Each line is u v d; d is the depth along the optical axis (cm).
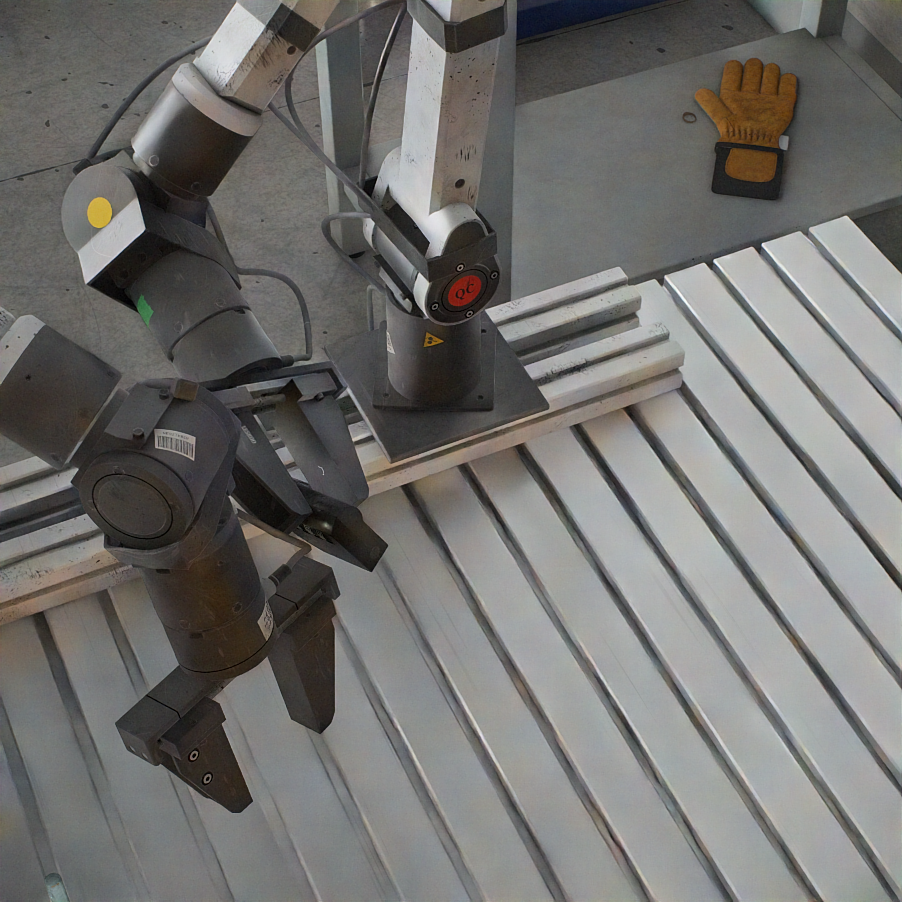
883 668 118.7
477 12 106.2
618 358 134.0
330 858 109.6
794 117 259.5
